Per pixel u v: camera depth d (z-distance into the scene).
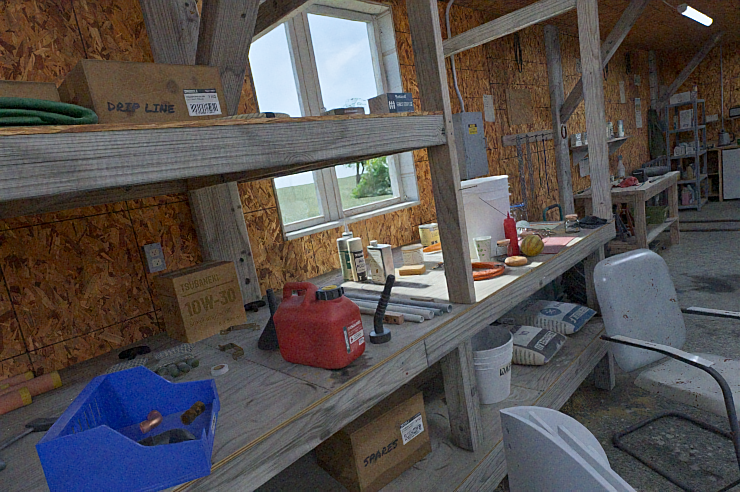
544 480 0.925
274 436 0.919
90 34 1.594
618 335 1.956
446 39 2.865
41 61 1.495
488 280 1.693
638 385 1.944
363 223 2.548
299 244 2.232
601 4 3.851
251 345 1.426
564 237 2.195
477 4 3.284
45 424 1.067
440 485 1.422
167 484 0.778
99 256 1.613
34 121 0.672
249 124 0.892
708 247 5.020
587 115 2.391
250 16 1.492
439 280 1.811
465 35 2.768
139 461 0.760
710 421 2.189
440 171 1.410
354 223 2.498
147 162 0.755
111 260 1.640
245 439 0.889
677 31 5.653
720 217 6.339
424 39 1.337
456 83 3.161
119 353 1.499
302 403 0.993
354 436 1.376
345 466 1.444
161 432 0.947
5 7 1.431
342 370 1.126
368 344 1.267
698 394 1.719
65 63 1.541
